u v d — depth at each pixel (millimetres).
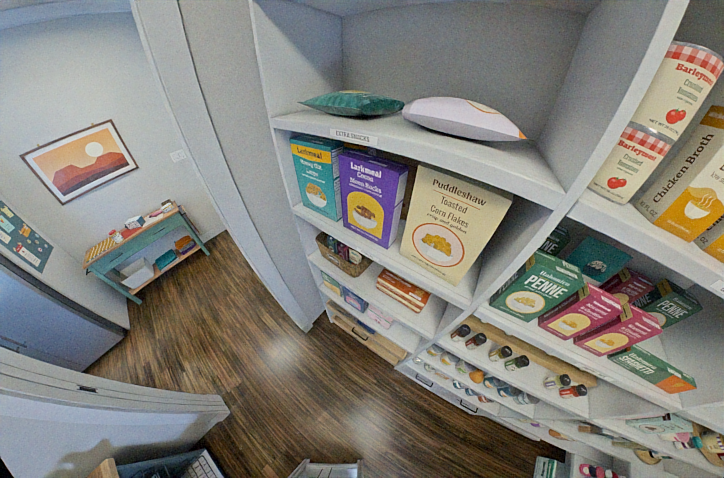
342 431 1042
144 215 1595
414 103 333
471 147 307
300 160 591
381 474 828
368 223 567
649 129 126
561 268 290
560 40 254
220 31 352
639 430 263
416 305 711
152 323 1420
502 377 536
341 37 537
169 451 607
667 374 174
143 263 1666
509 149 336
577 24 214
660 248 133
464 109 295
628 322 221
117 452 340
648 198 171
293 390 1238
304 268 1248
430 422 1088
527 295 353
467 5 316
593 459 489
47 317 576
